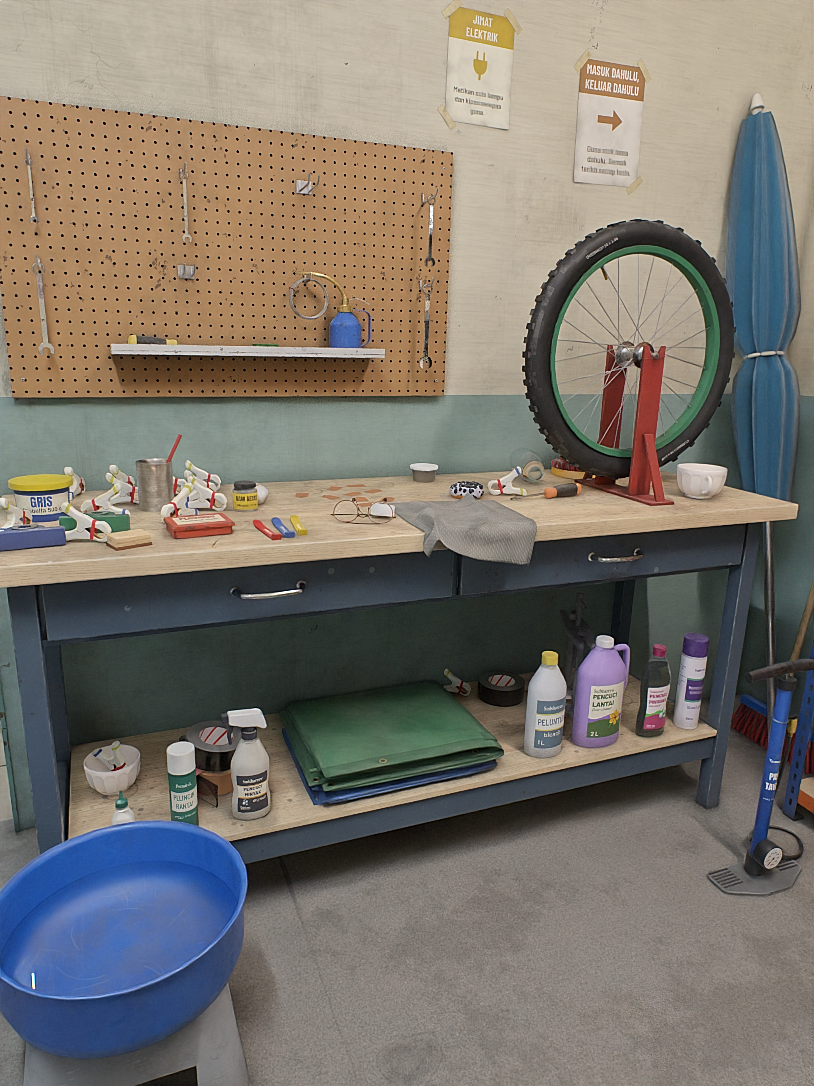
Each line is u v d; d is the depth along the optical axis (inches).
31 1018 42.49
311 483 77.67
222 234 69.32
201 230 68.58
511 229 80.63
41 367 66.61
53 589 52.19
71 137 63.09
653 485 71.99
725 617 79.10
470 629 91.81
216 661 80.70
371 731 72.52
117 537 52.61
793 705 102.83
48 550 52.18
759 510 72.17
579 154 81.27
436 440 83.68
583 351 87.75
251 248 70.56
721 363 77.00
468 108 75.61
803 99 90.15
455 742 70.95
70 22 61.84
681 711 81.33
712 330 75.90
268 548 54.91
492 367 83.94
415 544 59.31
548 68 77.65
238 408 74.78
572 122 80.11
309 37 68.68
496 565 65.26
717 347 76.33
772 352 86.33
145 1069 46.90
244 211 69.52
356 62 70.70
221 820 64.27
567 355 87.10
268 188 69.78
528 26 75.80
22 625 52.11
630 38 80.12
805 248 95.69
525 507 69.36
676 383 93.87
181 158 66.51
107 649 76.05
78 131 63.17
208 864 55.45
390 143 73.72
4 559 49.93
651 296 89.28
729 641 78.84
